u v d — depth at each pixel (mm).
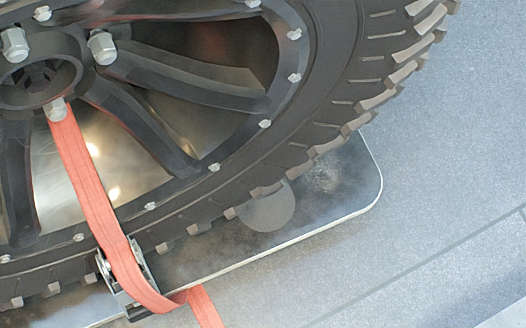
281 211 950
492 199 1060
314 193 959
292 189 960
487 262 1034
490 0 1151
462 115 1095
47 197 761
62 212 763
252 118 712
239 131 727
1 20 428
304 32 595
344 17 600
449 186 1065
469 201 1059
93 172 758
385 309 1014
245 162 785
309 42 614
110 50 623
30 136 696
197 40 701
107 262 800
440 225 1048
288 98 691
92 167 758
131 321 873
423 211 1054
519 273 1030
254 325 1005
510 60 1123
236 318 1008
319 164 970
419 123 1091
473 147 1082
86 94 685
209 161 753
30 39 594
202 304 1010
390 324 1008
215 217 856
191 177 765
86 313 911
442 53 1123
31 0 429
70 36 618
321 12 581
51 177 759
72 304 913
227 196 826
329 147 798
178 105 744
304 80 678
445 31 683
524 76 1116
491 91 1107
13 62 572
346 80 698
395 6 594
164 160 741
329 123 758
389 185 1063
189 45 713
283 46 614
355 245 1038
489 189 1064
